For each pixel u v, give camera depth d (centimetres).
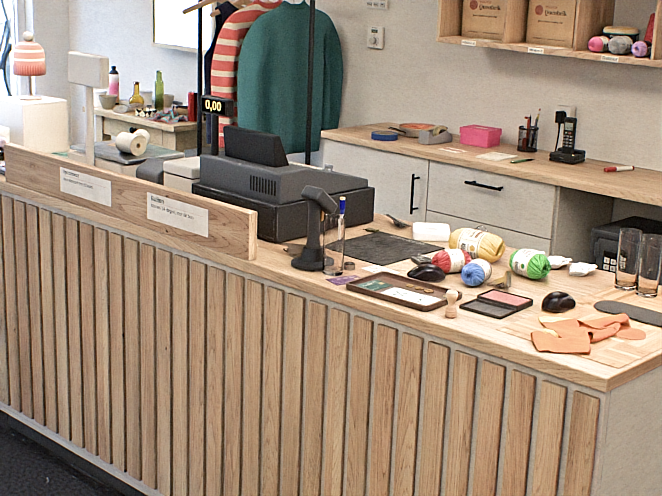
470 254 289.1
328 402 273.0
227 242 288.6
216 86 510.6
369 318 260.2
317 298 271.3
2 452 379.4
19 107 632.5
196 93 569.0
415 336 249.9
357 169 481.8
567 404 225.5
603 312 254.0
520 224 427.4
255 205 303.4
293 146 523.3
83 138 699.1
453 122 495.7
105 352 338.3
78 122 700.0
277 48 501.0
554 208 416.7
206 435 311.9
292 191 301.5
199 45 557.6
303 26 510.3
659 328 244.7
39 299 360.3
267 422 290.5
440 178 450.8
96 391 346.9
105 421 344.8
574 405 222.9
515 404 233.2
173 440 323.3
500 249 288.2
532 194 421.3
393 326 255.3
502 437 238.6
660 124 427.1
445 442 250.2
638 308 255.2
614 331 238.8
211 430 307.9
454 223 449.7
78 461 370.2
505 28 437.3
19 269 365.7
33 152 346.7
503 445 238.8
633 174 421.4
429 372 248.4
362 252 294.7
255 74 495.1
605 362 223.5
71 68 354.2
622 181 408.0
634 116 434.1
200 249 296.5
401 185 465.9
